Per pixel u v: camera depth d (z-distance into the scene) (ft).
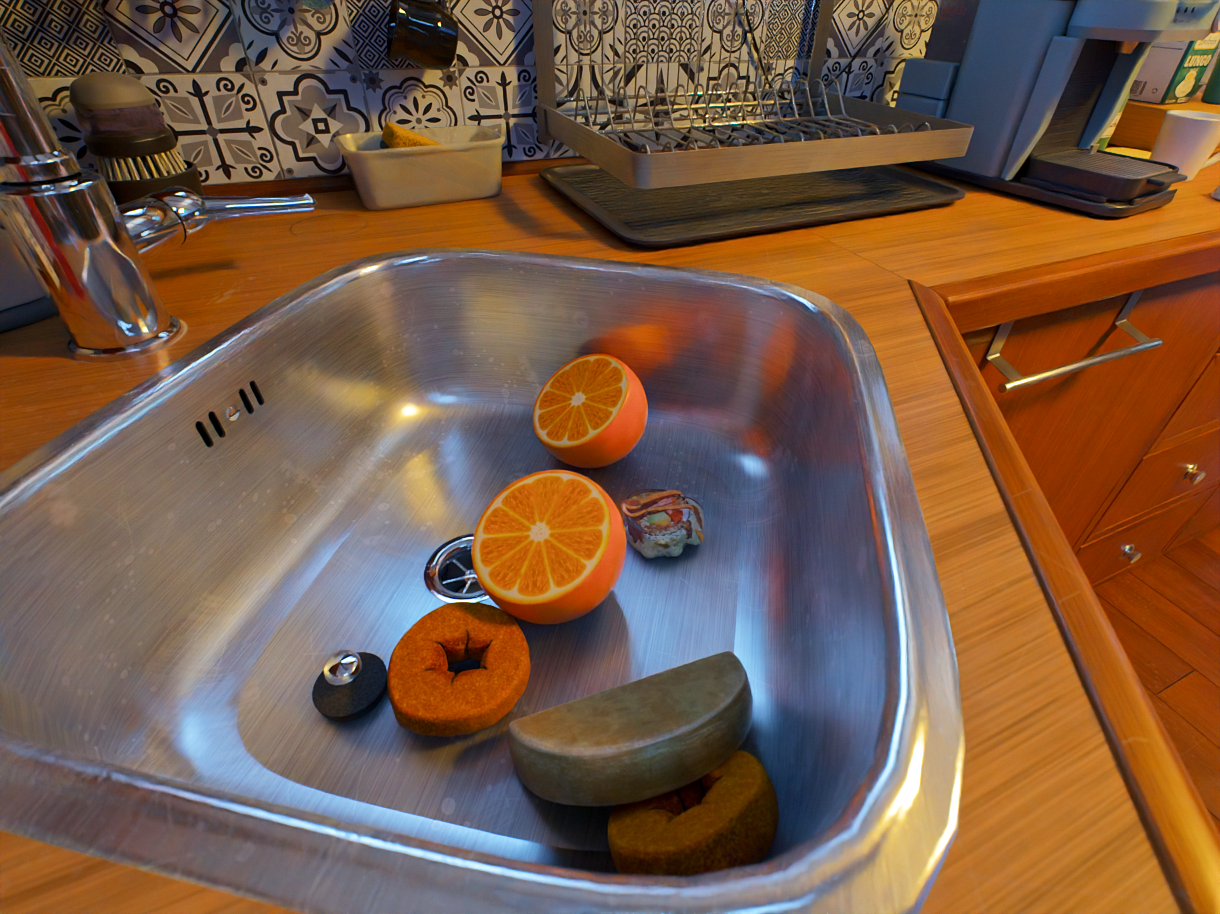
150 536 1.130
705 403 1.823
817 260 1.769
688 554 1.499
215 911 0.518
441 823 1.011
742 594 1.402
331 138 2.121
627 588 1.411
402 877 0.534
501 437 1.859
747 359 1.696
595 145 1.892
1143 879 0.553
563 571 1.185
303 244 1.772
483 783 1.063
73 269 1.126
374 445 1.746
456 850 0.554
